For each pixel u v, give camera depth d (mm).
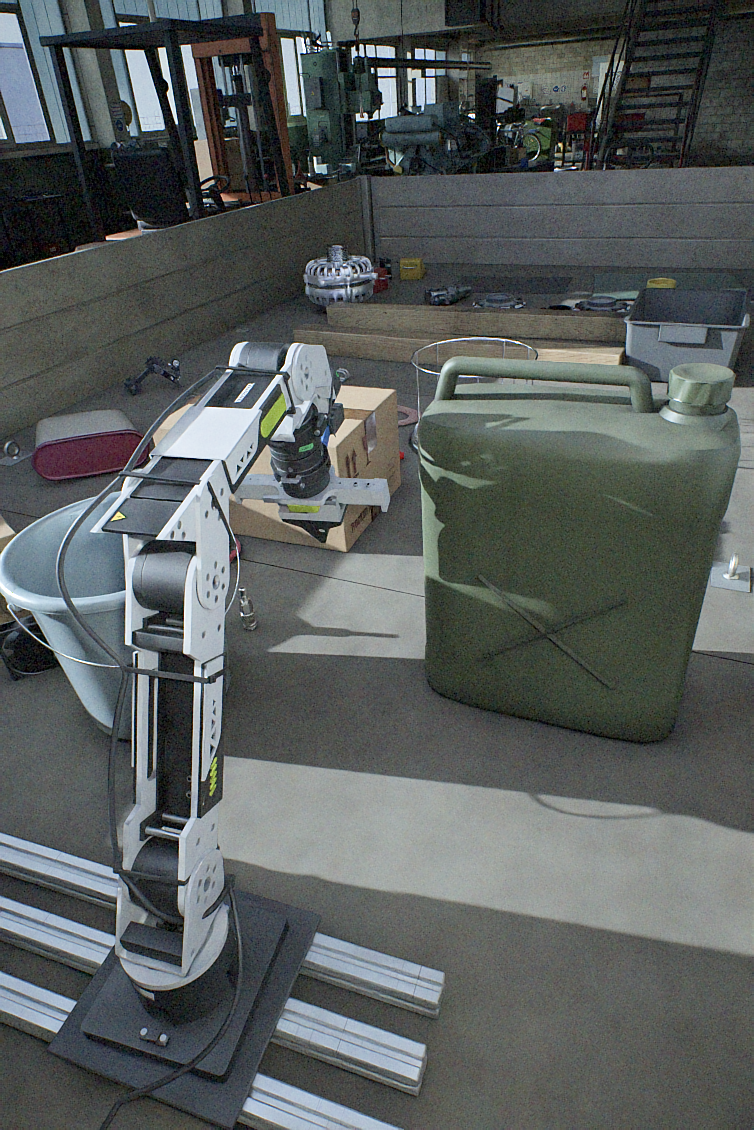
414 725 968
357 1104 606
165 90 5187
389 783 888
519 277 3239
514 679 927
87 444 1668
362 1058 608
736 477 1509
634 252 3272
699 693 986
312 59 13791
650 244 3229
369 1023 658
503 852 798
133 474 543
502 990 675
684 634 814
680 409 725
